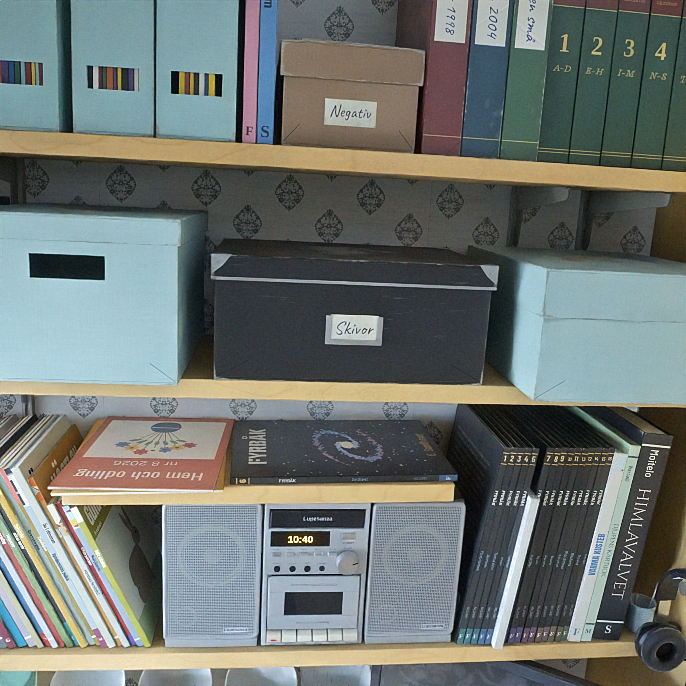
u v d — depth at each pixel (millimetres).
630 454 936
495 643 969
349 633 954
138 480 870
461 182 1068
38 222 753
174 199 1064
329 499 902
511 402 897
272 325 840
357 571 937
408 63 805
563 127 845
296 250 914
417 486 911
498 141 830
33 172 1033
